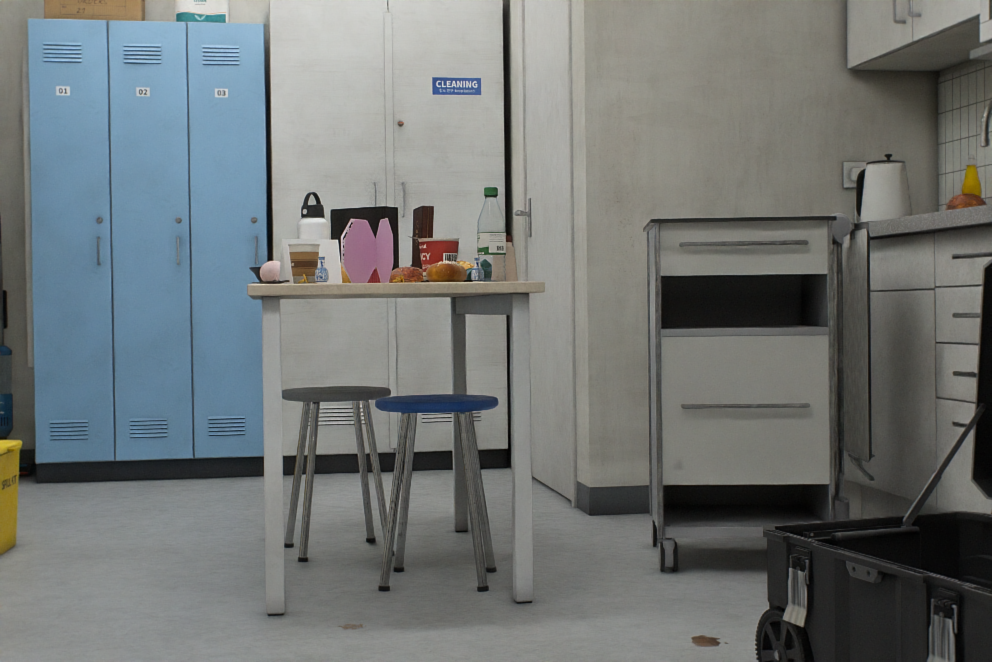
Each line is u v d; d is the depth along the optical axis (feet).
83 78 17.482
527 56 17.361
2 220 18.908
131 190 17.598
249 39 17.826
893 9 13.286
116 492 16.606
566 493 15.474
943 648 6.173
